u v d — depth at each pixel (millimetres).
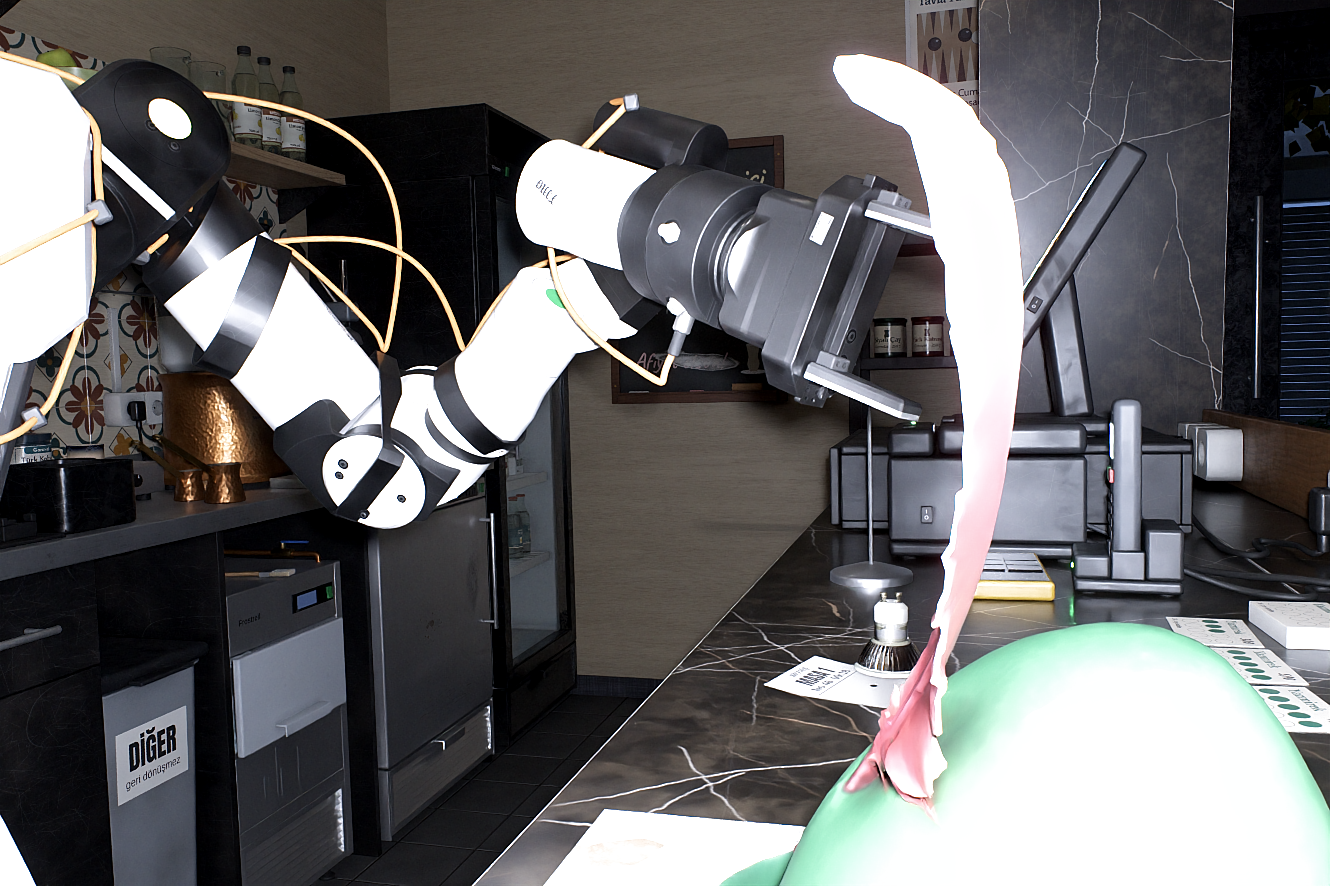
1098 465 1287
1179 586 945
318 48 3414
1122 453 963
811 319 570
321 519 2532
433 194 3140
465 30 3744
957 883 268
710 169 648
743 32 3492
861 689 703
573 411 3744
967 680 307
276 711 2191
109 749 1800
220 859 2066
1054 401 1487
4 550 1532
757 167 3501
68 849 1651
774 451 3568
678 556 3683
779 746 603
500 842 2625
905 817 287
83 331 2491
